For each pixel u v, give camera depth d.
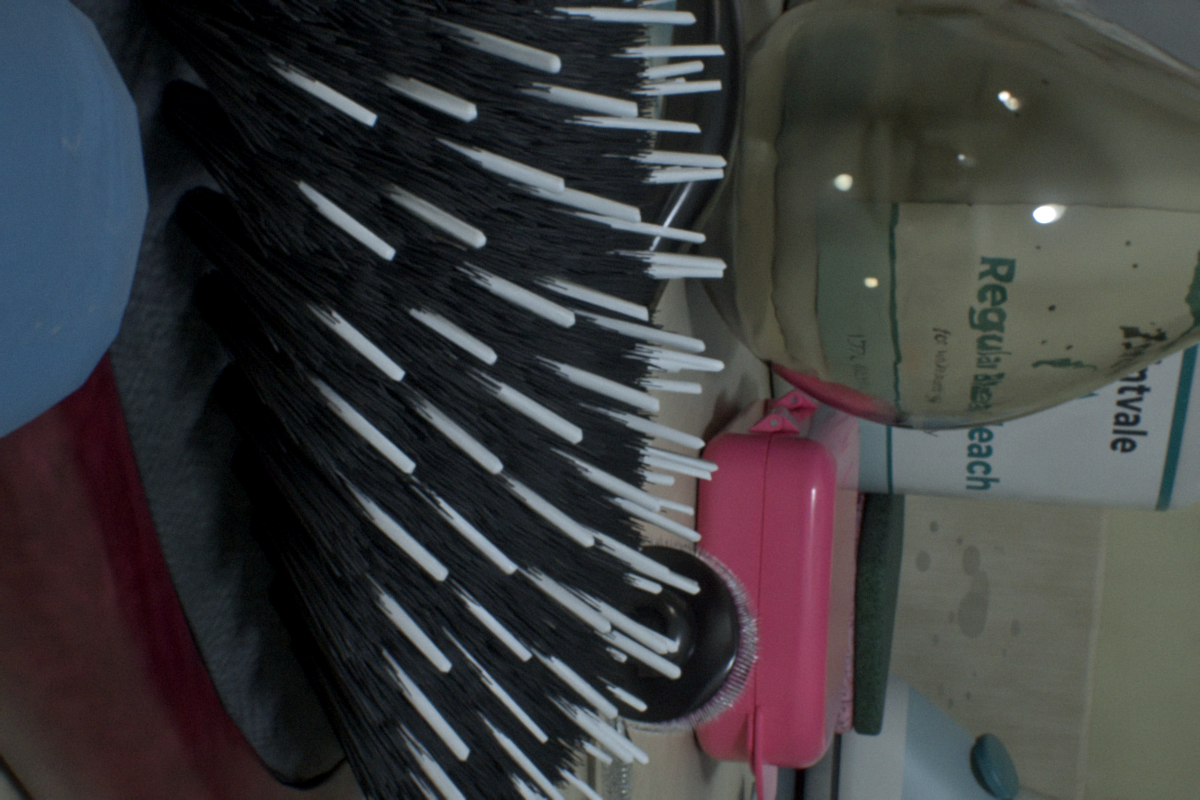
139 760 0.117
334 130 0.097
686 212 0.273
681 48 0.124
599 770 0.335
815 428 0.440
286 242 0.093
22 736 0.117
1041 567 0.713
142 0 0.100
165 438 0.111
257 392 0.103
